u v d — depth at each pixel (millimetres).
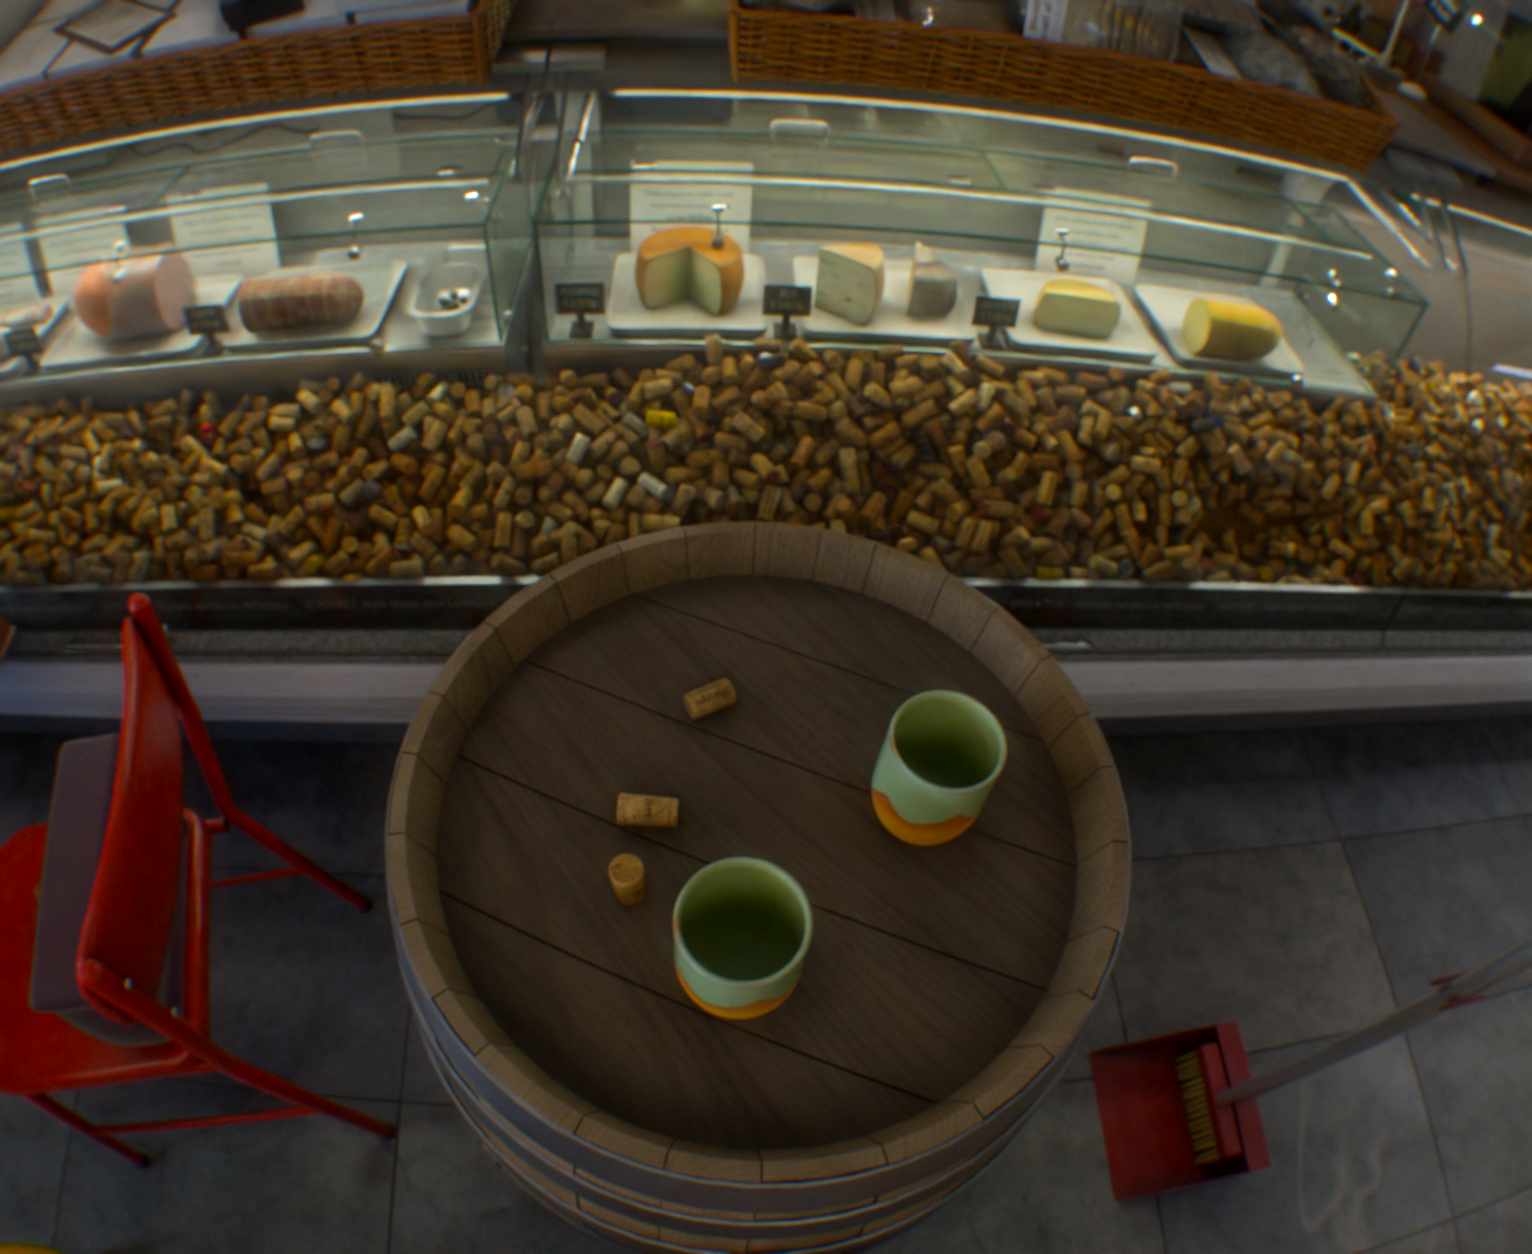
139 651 802
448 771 687
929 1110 546
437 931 590
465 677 704
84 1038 857
